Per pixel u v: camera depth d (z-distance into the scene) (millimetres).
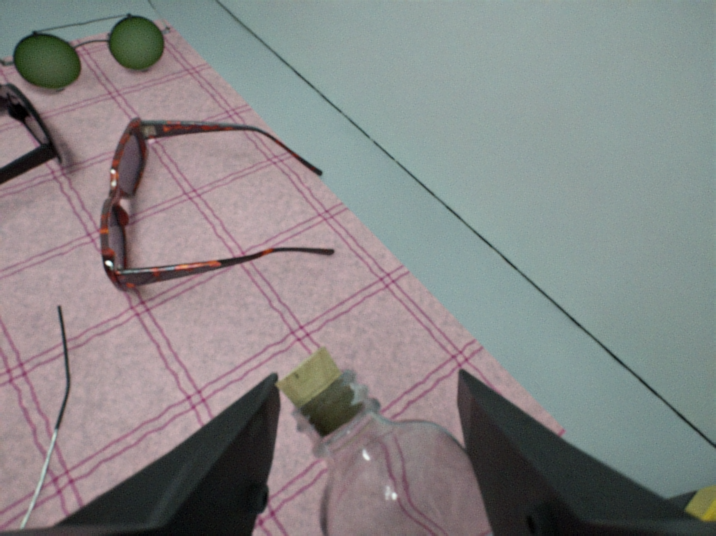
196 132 358
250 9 480
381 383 282
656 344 283
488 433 98
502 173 317
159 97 416
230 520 90
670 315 267
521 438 87
